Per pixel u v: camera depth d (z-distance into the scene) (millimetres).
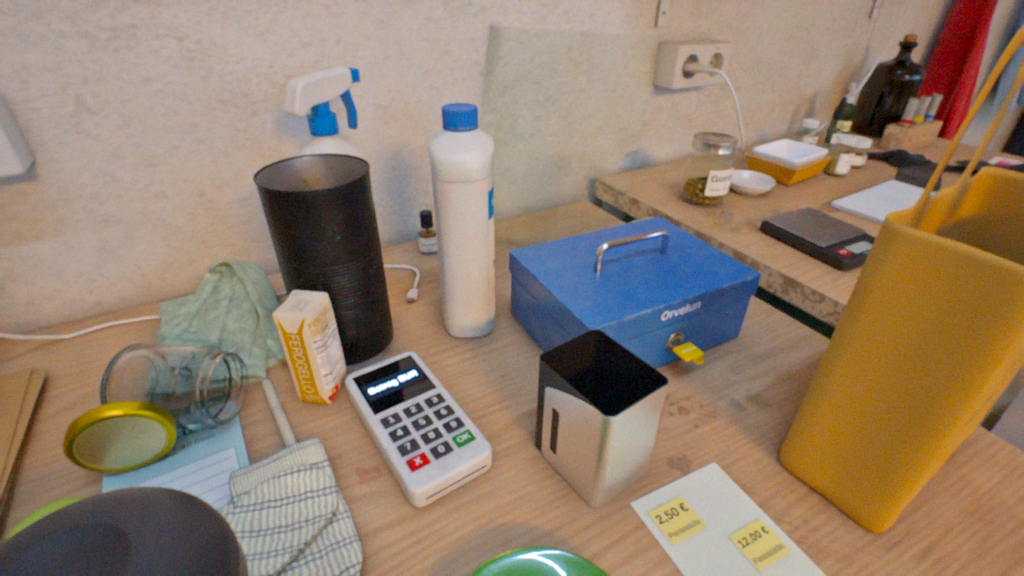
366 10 604
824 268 629
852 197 810
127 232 588
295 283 465
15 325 574
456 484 396
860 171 943
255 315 551
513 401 485
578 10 744
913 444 325
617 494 398
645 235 531
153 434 394
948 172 945
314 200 417
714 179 757
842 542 366
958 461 427
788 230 675
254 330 535
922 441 320
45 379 503
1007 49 274
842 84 1172
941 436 310
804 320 641
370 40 622
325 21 588
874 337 327
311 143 549
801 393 497
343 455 429
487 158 467
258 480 386
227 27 544
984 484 408
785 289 623
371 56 631
